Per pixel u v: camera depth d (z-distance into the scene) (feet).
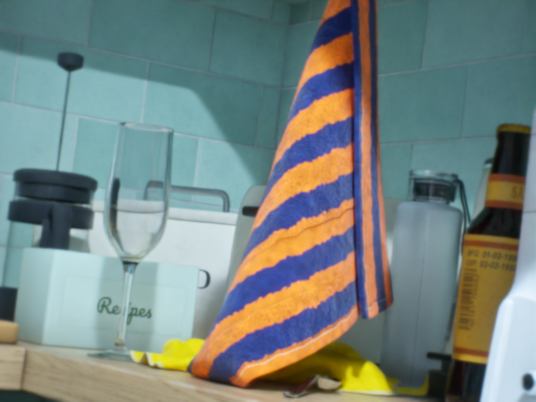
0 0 6.325
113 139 6.616
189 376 3.686
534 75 5.483
